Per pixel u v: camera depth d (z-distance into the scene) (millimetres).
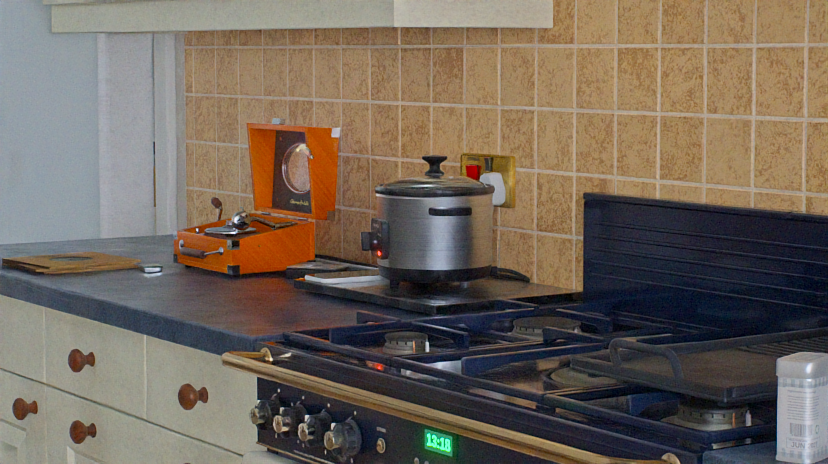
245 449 2752
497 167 3179
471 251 3020
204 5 3386
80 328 3213
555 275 3079
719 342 2275
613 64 2932
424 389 2304
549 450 1970
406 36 3401
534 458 2132
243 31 3894
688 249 2749
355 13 2972
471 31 3236
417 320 2622
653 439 1982
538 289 3021
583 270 2954
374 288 3035
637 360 2192
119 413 3104
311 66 3679
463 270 3016
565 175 3045
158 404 2981
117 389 3104
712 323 2718
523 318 2770
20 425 3457
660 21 2840
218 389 2812
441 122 3324
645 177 2884
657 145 2858
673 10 2812
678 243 2769
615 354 2094
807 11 2591
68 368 3264
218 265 3371
